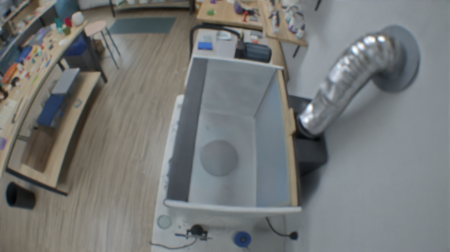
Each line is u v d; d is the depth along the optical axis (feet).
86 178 4.902
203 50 4.020
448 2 0.309
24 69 3.183
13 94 2.758
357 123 1.436
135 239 4.322
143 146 5.704
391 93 1.026
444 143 0.541
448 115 0.516
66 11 8.140
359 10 1.279
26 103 2.702
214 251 2.348
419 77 0.740
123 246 4.153
